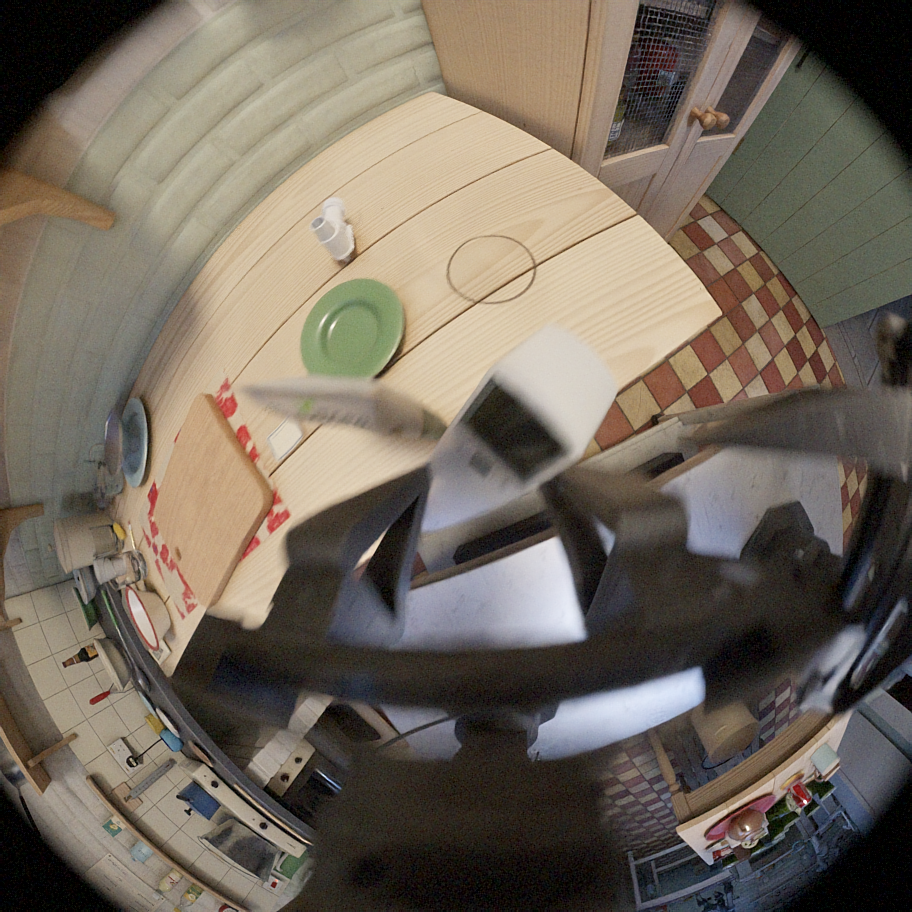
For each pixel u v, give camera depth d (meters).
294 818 0.454
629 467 0.786
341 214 0.242
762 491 0.289
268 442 0.311
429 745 0.422
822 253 0.396
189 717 0.477
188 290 0.346
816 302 0.598
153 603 0.388
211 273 0.331
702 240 0.811
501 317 0.257
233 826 0.358
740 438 0.058
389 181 0.265
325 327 0.278
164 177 0.149
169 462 0.337
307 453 0.305
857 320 0.540
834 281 0.422
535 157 0.228
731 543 0.305
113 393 0.367
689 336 0.221
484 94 0.214
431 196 0.257
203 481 0.318
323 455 0.301
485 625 0.382
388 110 0.255
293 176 0.292
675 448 0.751
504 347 0.258
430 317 0.269
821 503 0.255
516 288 0.251
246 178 0.249
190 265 0.316
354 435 0.292
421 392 0.276
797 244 0.496
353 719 1.209
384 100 0.232
